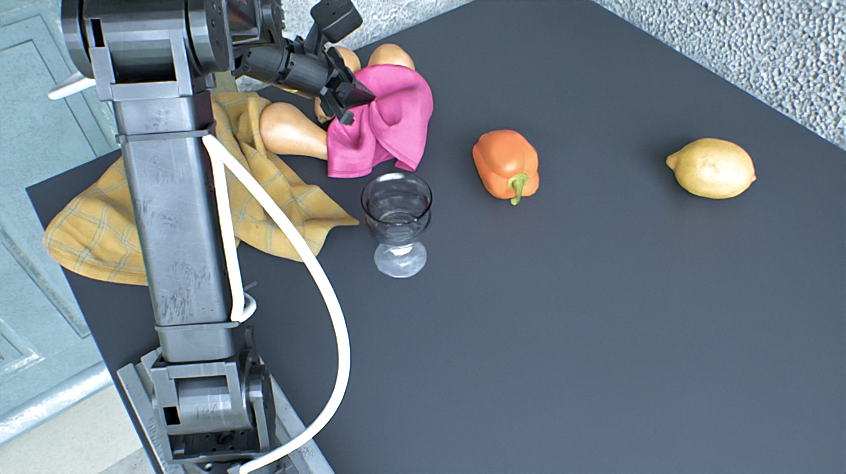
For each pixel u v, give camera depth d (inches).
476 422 24.71
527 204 31.95
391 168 33.62
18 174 44.07
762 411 24.94
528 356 26.53
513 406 25.13
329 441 24.26
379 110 33.20
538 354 26.58
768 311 27.87
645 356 26.50
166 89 15.36
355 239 30.56
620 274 29.18
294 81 28.79
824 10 34.02
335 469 23.58
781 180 32.95
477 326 27.46
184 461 19.30
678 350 26.67
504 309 28.00
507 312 27.90
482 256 29.88
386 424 24.68
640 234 30.68
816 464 23.61
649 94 37.46
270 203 15.56
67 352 57.04
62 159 45.35
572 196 32.29
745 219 31.26
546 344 26.88
